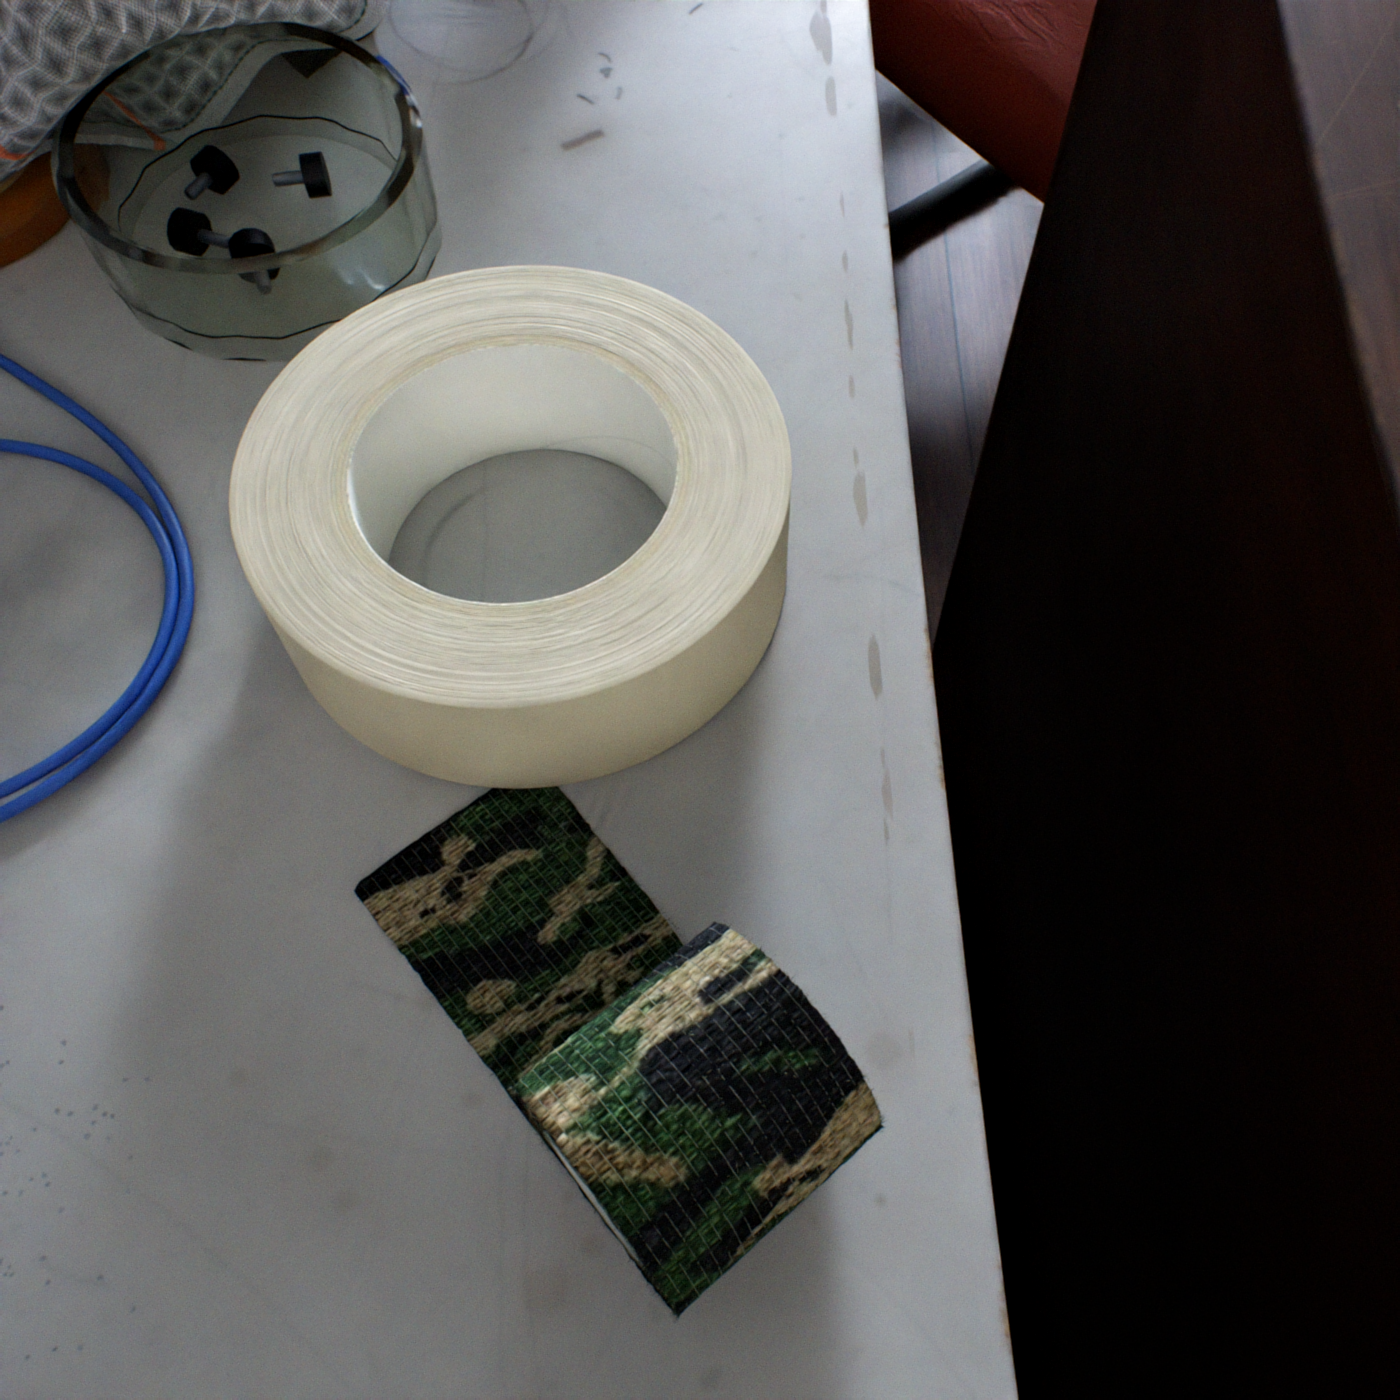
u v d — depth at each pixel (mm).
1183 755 451
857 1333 276
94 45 371
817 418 387
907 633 353
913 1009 306
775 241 419
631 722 316
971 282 1430
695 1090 248
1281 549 373
